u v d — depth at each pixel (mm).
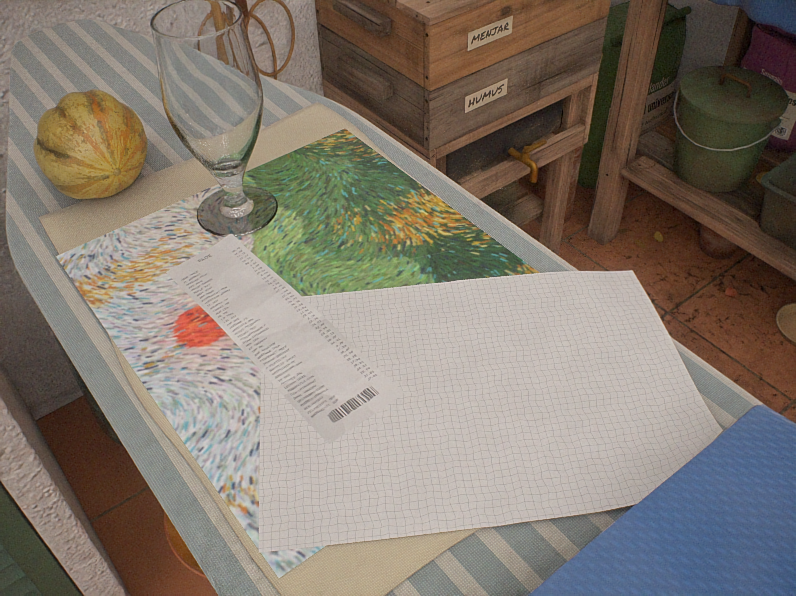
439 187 704
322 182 710
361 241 651
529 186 2138
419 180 712
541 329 575
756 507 421
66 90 846
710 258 1916
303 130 772
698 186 1702
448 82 1298
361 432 514
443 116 1338
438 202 685
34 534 1000
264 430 517
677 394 528
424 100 1307
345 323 584
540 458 497
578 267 1905
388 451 503
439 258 633
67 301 612
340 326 582
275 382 545
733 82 1636
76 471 1527
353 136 761
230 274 625
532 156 1571
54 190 716
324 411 527
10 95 846
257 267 631
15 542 986
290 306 598
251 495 484
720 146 1604
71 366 1348
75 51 910
